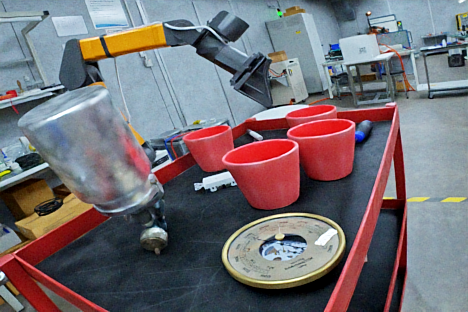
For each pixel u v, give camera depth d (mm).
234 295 274
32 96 1899
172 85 3455
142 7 3103
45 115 253
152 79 3223
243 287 283
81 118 245
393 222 750
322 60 5796
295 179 418
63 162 259
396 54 4193
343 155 446
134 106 3011
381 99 3852
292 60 4984
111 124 272
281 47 5633
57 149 249
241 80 586
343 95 5117
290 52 5596
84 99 257
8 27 1986
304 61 5549
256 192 413
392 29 8591
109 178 282
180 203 527
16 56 2046
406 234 831
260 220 357
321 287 256
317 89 5696
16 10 2028
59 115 234
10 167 1561
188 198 541
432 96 3538
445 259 1065
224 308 258
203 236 400
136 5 3047
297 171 419
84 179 273
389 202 809
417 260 1112
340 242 277
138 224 480
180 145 2765
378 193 353
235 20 570
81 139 251
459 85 3312
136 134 683
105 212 318
